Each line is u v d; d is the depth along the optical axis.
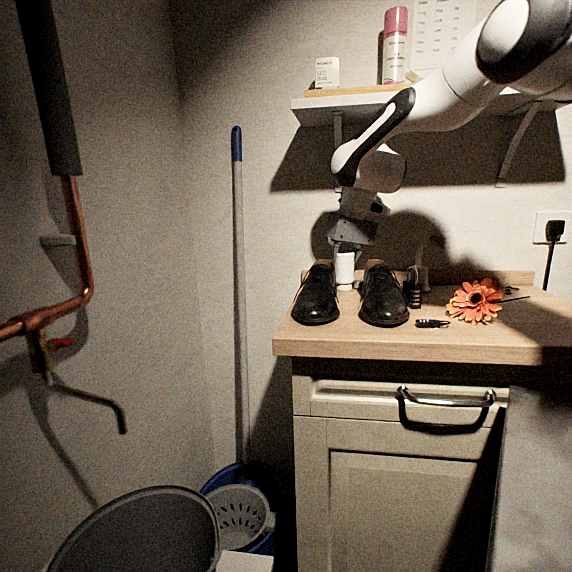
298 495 0.808
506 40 0.450
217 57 1.006
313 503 0.807
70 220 0.569
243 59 0.996
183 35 1.005
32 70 0.509
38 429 0.586
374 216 1.050
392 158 0.818
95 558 0.624
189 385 1.143
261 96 1.014
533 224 0.988
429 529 0.777
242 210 1.066
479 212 1.002
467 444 0.711
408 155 0.993
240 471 1.267
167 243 0.993
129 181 0.818
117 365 0.784
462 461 0.731
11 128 0.534
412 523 0.780
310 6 0.939
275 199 1.082
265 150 1.050
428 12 0.900
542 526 0.369
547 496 0.404
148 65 0.889
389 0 0.909
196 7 0.982
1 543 0.531
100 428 0.732
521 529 0.366
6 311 0.529
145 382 0.893
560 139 0.928
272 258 1.131
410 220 1.037
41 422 0.592
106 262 0.744
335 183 1.038
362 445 0.749
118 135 0.777
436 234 1.035
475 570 0.785
